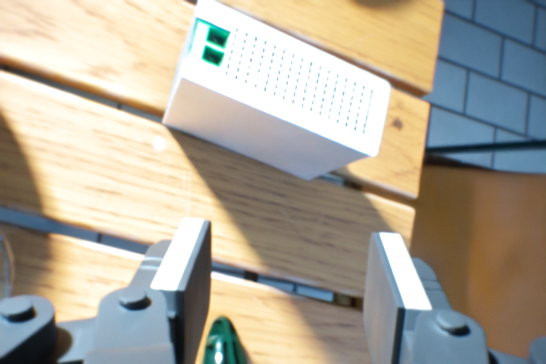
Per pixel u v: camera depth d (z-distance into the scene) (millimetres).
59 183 303
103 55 314
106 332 88
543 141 717
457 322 93
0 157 293
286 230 351
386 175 380
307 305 355
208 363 313
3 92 294
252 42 250
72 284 303
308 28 362
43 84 969
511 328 705
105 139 313
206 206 333
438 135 1278
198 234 127
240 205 341
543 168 1394
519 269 719
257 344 341
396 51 387
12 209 296
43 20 303
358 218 371
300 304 353
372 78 267
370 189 643
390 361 106
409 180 387
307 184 358
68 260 303
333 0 370
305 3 362
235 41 248
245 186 342
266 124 268
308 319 355
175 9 330
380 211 377
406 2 392
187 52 242
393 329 105
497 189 707
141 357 73
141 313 93
